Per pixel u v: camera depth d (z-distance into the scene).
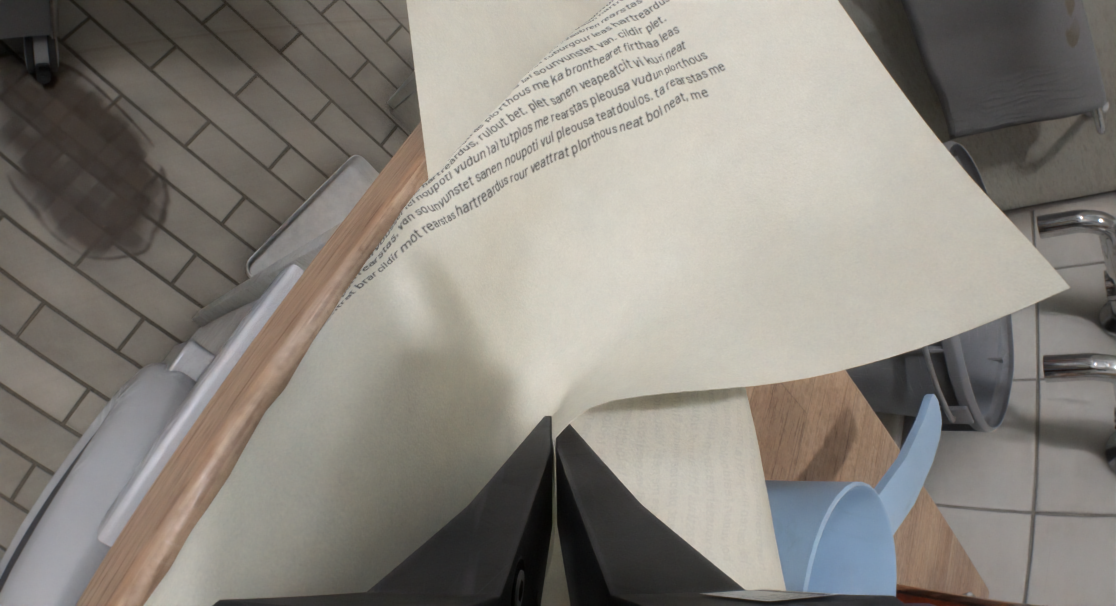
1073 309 0.577
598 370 0.125
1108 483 0.454
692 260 0.131
